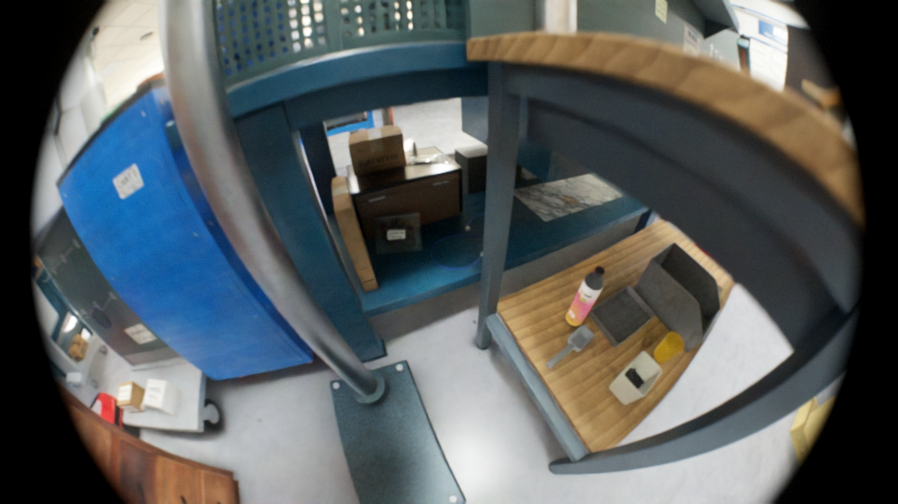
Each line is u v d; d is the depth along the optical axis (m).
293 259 0.491
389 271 0.823
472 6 0.266
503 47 0.248
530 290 0.748
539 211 1.052
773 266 0.088
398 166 0.922
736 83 0.058
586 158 0.294
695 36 0.401
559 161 0.706
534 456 0.547
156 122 0.191
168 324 0.382
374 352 0.820
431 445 0.564
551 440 0.579
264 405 0.647
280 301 0.333
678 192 0.183
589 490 0.418
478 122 1.009
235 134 0.212
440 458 0.532
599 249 1.228
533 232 0.946
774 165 0.061
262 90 0.267
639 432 0.520
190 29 0.095
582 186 1.227
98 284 0.228
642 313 0.627
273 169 0.371
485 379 0.772
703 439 0.111
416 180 0.883
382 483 0.465
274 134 0.338
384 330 0.938
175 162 0.250
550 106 0.319
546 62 0.202
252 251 0.270
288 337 0.593
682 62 0.087
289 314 0.355
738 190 0.096
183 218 0.305
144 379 0.408
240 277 0.437
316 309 0.402
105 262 0.203
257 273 0.291
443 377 0.786
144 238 0.264
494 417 0.665
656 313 0.608
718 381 0.533
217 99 0.168
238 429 0.543
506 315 0.686
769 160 0.064
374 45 0.303
